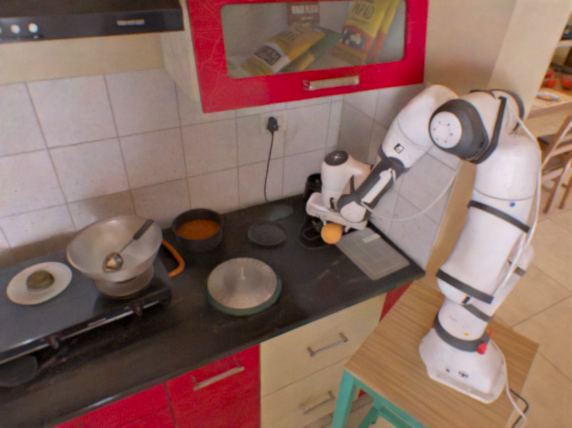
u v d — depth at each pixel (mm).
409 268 1436
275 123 1486
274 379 1386
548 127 4655
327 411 1755
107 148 1290
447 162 1218
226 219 1621
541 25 1008
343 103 1619
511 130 788
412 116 890
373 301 1406
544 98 3180
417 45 1145
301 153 1672
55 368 1074
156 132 1336
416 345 1132
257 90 981
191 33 883
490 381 996
